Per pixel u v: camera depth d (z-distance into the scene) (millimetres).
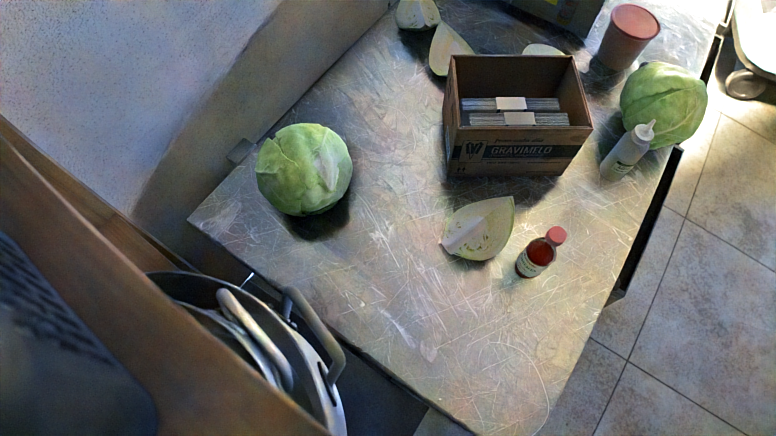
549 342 802
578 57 1119
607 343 1458
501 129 799
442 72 1055
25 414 107
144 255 713
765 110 1903
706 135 1838
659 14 1198
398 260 880
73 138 704
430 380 777
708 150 1804
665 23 1181
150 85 790
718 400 1354
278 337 643
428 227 911
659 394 1375
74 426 161
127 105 769
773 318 1468
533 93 987
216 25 850
